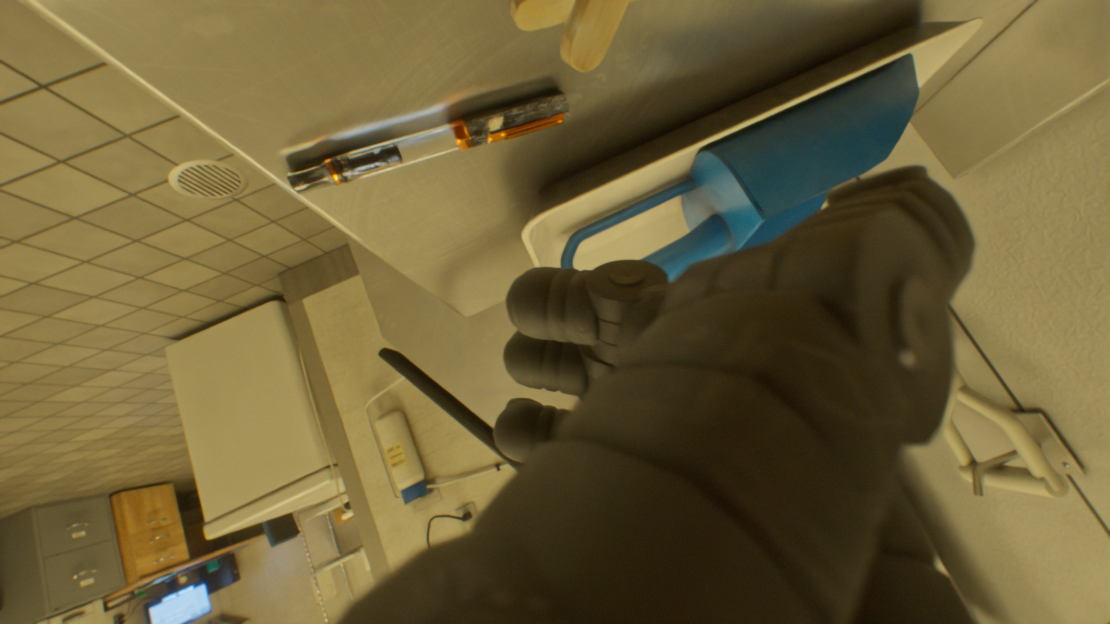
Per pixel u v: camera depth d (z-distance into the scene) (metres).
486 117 0.210
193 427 1.678
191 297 1.611
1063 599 0.674
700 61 0.255
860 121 0.325
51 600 2.704
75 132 0.937
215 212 1.301
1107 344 0.471
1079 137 0.418
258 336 1.758
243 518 1.595
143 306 1.540
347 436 1.559
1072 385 0.523
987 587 0.826
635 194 0.379
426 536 1.442
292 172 0.193
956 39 0.328
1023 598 0.752
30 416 1.859
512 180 0.282
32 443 2.077
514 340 0.091
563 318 0.073
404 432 1.482
